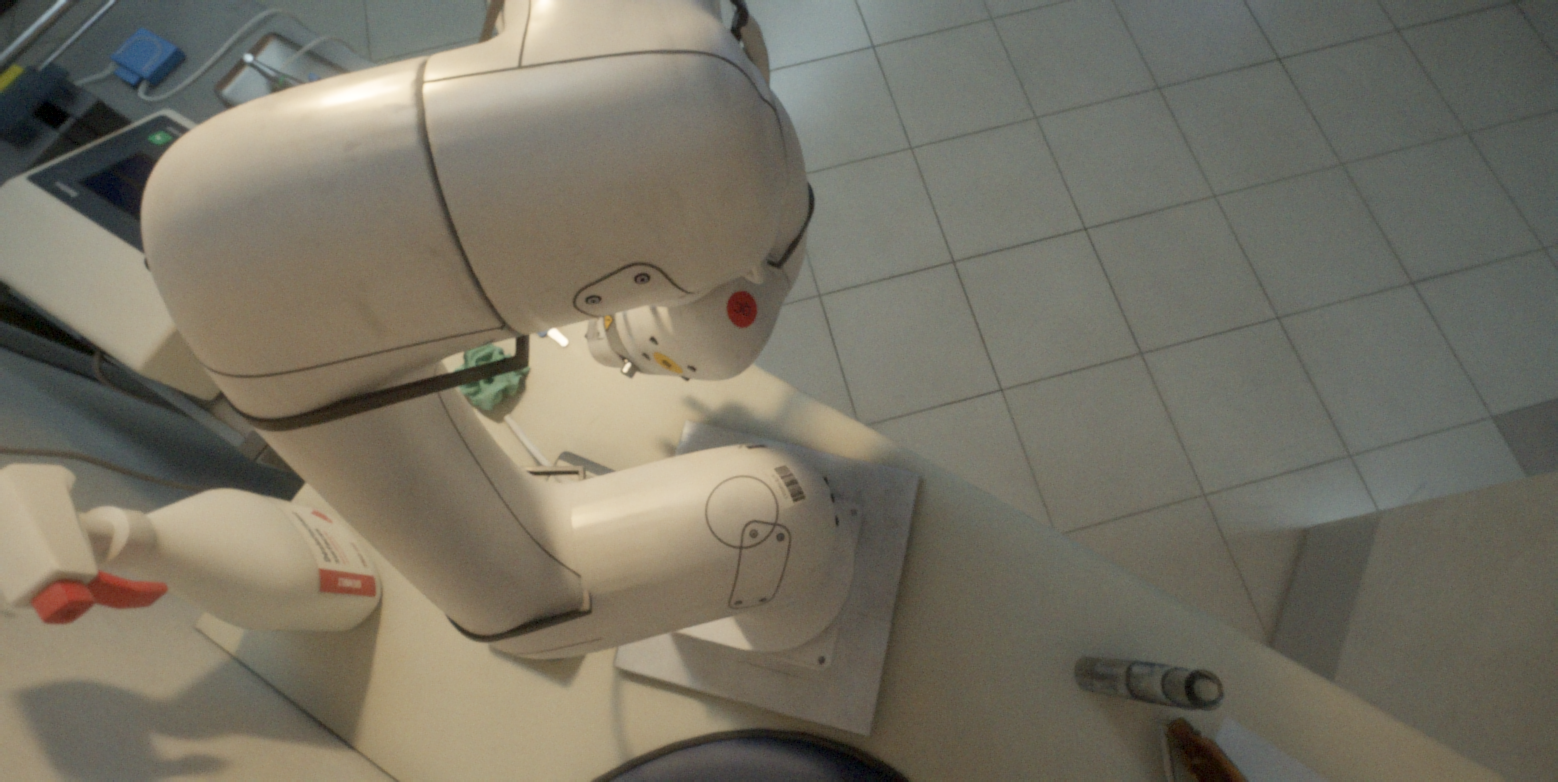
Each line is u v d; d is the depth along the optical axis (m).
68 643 0.490
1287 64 1.771
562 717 0.579
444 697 0.587
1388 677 1.055
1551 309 1.551
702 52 0.188
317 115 0.183
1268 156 1.692
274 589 0.497
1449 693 0.946
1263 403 1.508
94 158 0.734
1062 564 0.603
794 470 0.347
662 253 0.197
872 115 1.765
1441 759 0.550
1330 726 0.559
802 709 0.564
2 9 1.956
